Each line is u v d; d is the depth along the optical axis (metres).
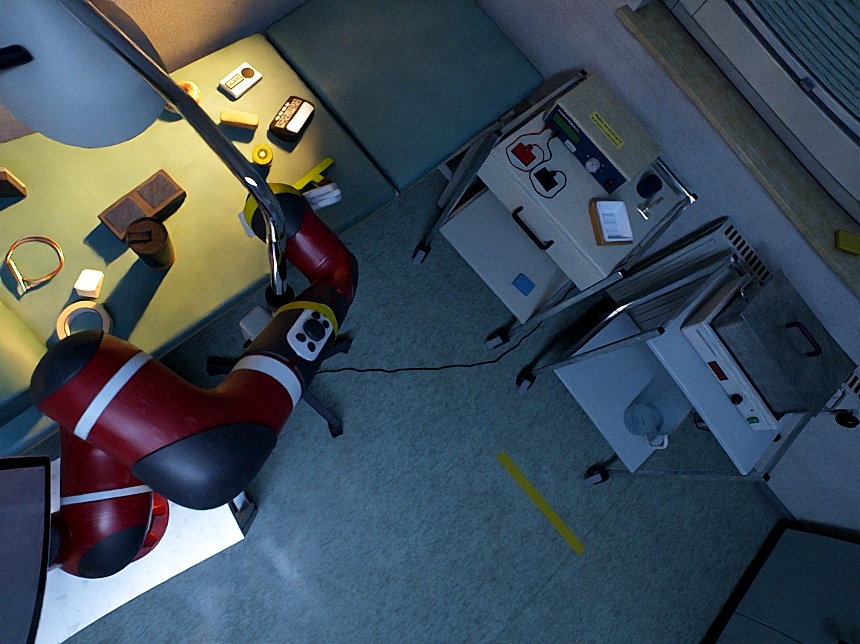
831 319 1.456
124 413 0.453
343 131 1.354
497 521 1.834
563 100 1.295
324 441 1.744
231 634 1.527
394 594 1.683
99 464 0.742
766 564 1.956
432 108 1.384
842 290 1.383
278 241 0.584
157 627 1.480
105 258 1.118
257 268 1.204
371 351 1.863
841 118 1.249
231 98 1.291
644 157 1.322
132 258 1.134
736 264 1.396
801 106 1.278
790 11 1.215
